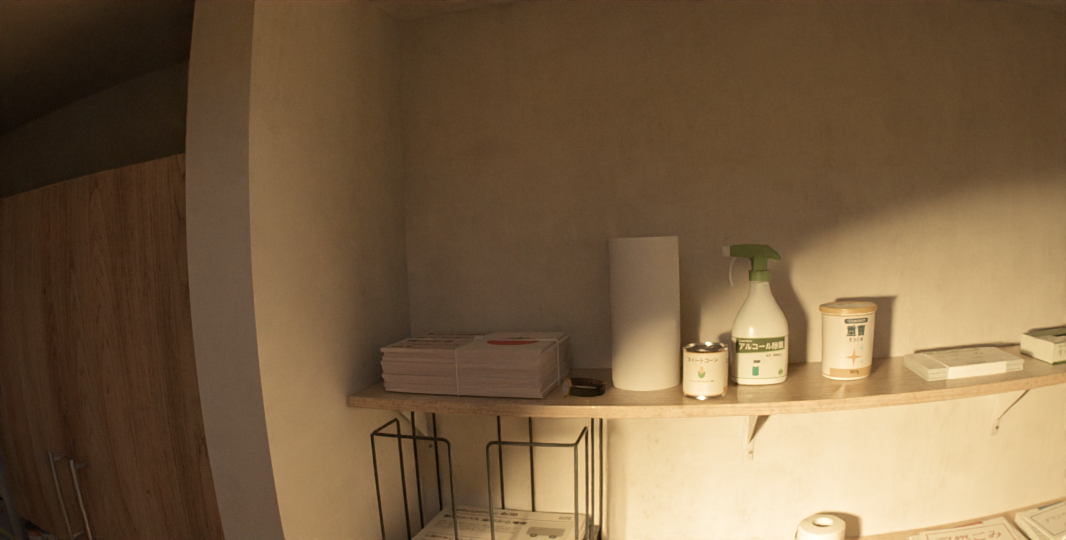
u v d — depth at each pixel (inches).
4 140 60.24
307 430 33.69
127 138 51.89
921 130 36.31
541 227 44.58
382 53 44.06
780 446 40.27
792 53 38.88
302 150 34.39
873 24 36.84
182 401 32.28
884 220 37.58
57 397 36.64
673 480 42.57
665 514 42.79
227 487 31.28
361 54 41.01
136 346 33.27
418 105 46.83
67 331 35.65
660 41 41.54
